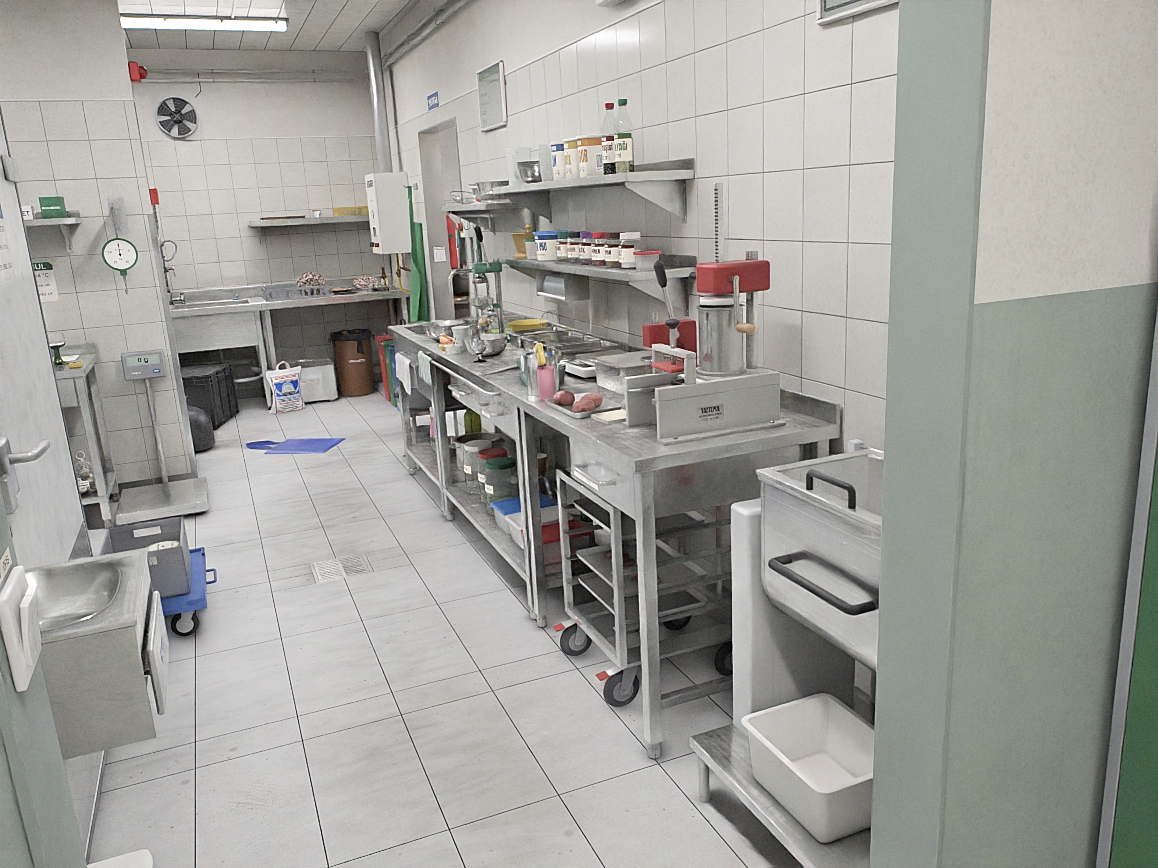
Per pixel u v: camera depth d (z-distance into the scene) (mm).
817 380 2612
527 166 3937
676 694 2539
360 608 3623
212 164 7504
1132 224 1157
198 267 7630
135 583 1769
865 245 2340
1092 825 1409
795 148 2549
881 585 1286
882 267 2293
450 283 5016
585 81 3780
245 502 5058
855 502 1805
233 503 5051
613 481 2490
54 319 4944
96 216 4918
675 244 3272
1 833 774
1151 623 1242
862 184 2317
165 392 5243
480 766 2558
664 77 3169
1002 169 1052
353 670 3134
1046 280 1118
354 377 7784
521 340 4142
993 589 1202
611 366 3077
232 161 7558
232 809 2429
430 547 4237
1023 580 1222
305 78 7641
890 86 2176
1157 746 1261
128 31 6479
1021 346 1126
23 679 770
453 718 2806
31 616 793
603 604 3159
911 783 1289
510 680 3013
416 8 6114
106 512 4719
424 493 5049
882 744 1338
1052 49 1043
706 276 2481
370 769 2571
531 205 4324
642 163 3416
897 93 1119
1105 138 1106
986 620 1210
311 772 2572
